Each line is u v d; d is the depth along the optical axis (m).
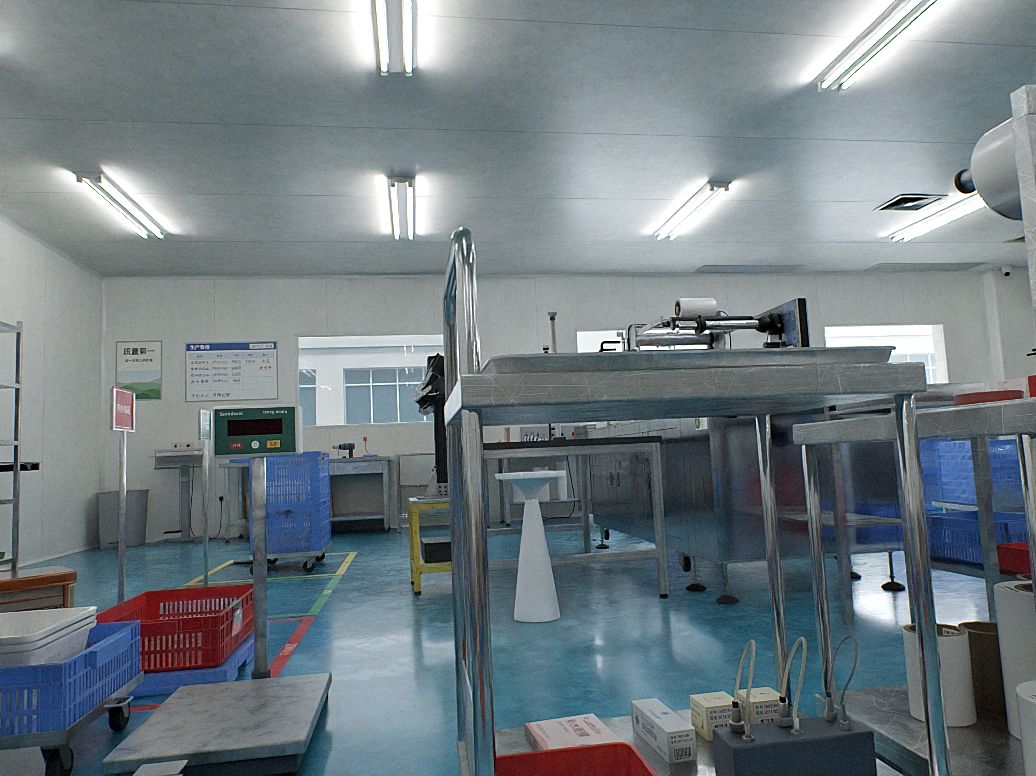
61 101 3.945
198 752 1.475
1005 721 1.157
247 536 7.340
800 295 8.610
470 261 0.864
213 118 4.213
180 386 7.418
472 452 0.839
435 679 2.189
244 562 5.135
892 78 4.119
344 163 4.922
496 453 3.195
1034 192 0.902
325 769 1.572
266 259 7.068
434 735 1.739
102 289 7.381
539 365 0.872
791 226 6.800
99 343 7.289
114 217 5.737
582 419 1.200
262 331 7.601
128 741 1.544
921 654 0.910
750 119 4.549
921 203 6.295
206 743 1.511
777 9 3.419
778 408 1.144
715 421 3.130
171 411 7.380
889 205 6.326
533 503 2.993
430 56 3.677
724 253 7.626
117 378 7.326
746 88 4.155
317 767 1.585
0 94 3.845
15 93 3.842
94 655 1.643
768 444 1.312
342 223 6.129
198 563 5.313
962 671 1.153
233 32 3.399
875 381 0.908
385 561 4.938
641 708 1.166
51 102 3.951
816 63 3.918
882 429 1.112
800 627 2.610
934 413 1.000
